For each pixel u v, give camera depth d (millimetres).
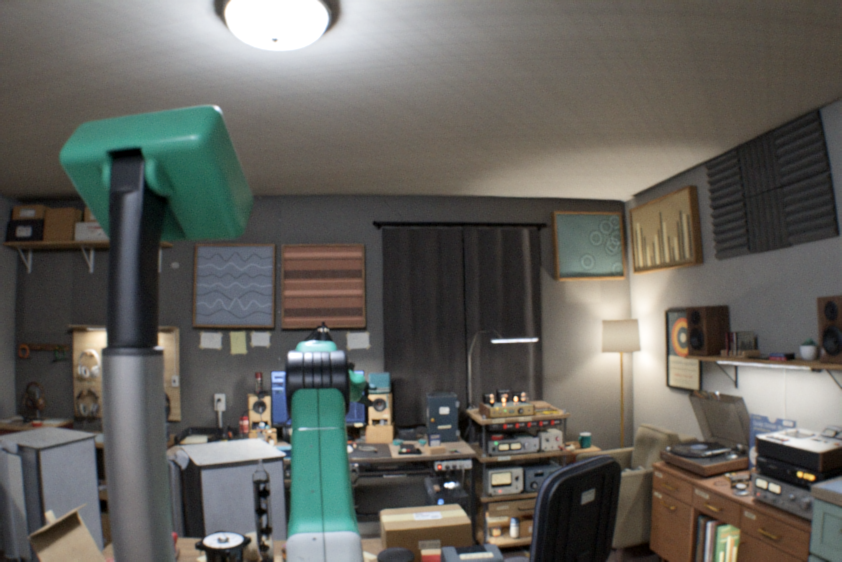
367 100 2118
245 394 3478
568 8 1440
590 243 3848
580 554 1601
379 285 3679
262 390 3235
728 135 2444
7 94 1723
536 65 1816
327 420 679
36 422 2905
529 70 1857
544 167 3103
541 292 3823
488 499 3047
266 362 3521
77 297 3386
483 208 3836
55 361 3281
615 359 3843
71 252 3413
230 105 2088
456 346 3637
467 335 3653
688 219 3064
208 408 3433
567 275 3800
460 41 1653
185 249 3530
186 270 3516
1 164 2523
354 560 538
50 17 1291
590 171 3177
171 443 3149
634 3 1387
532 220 3875
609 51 1688
